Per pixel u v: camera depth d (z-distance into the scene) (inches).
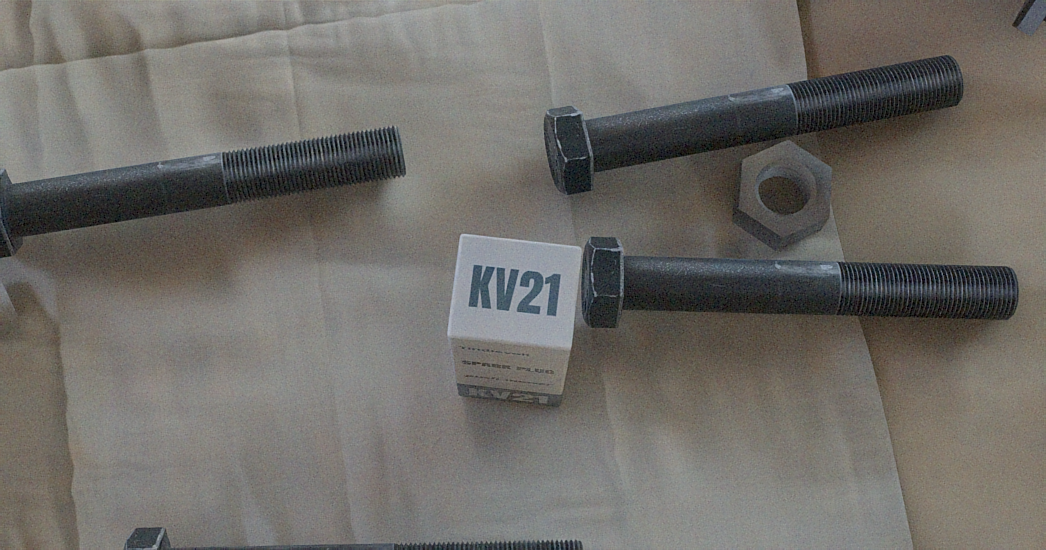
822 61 21.78
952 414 20.58
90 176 20.35
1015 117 21.60
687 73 21.63
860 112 20.89
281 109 21.44
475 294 16.95
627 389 20.54
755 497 20.21
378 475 20.24
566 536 20.07
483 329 16.86
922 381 20.69
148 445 20.29
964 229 21.20
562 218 21.10
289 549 19.30
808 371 20.62
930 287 20.19
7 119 21.42
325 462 20.27
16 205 20.15
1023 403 20.63
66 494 20.12
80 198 20.22
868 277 20.22
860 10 21.97
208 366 20.59
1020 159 21.45
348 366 20.58
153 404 20.44
